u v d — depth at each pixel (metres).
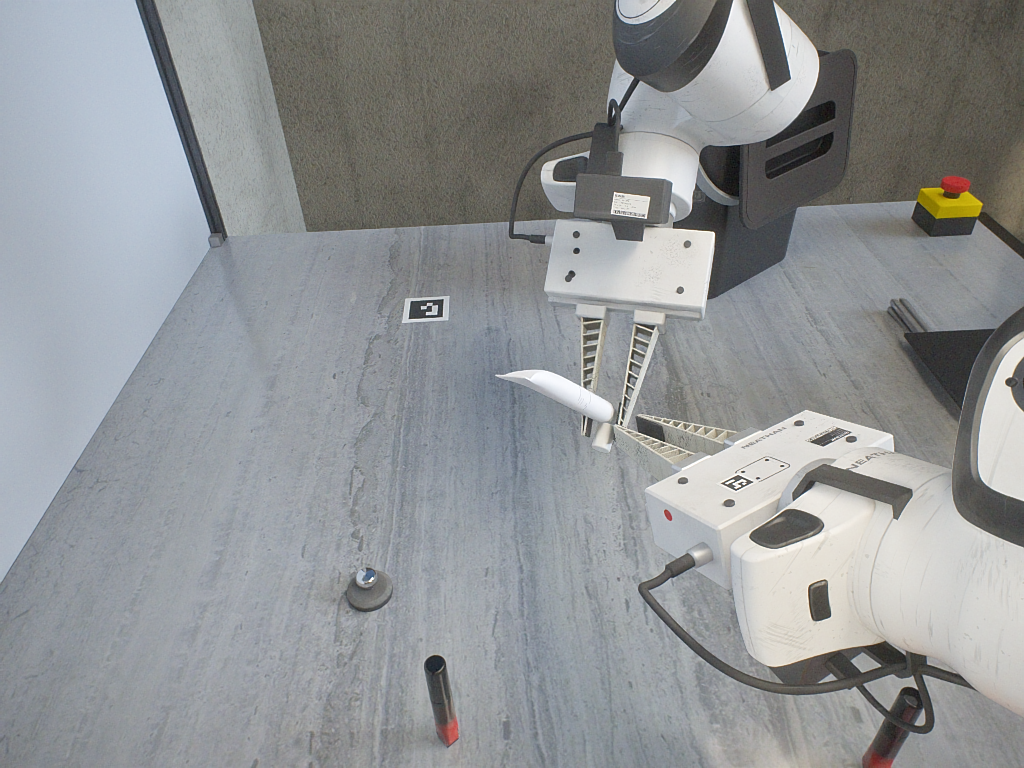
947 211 1.165
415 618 0.676
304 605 0.692
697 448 0.515
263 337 1.050
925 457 0.807
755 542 0.346
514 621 0.669
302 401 0.932
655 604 0.378
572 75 2.098
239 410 0.923
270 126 2.102
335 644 0.658
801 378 0.924
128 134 1.018
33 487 0.783
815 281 1.102
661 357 0.971
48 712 0.620
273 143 2.123
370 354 1.006
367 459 0.844
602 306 0.622
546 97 2.137
